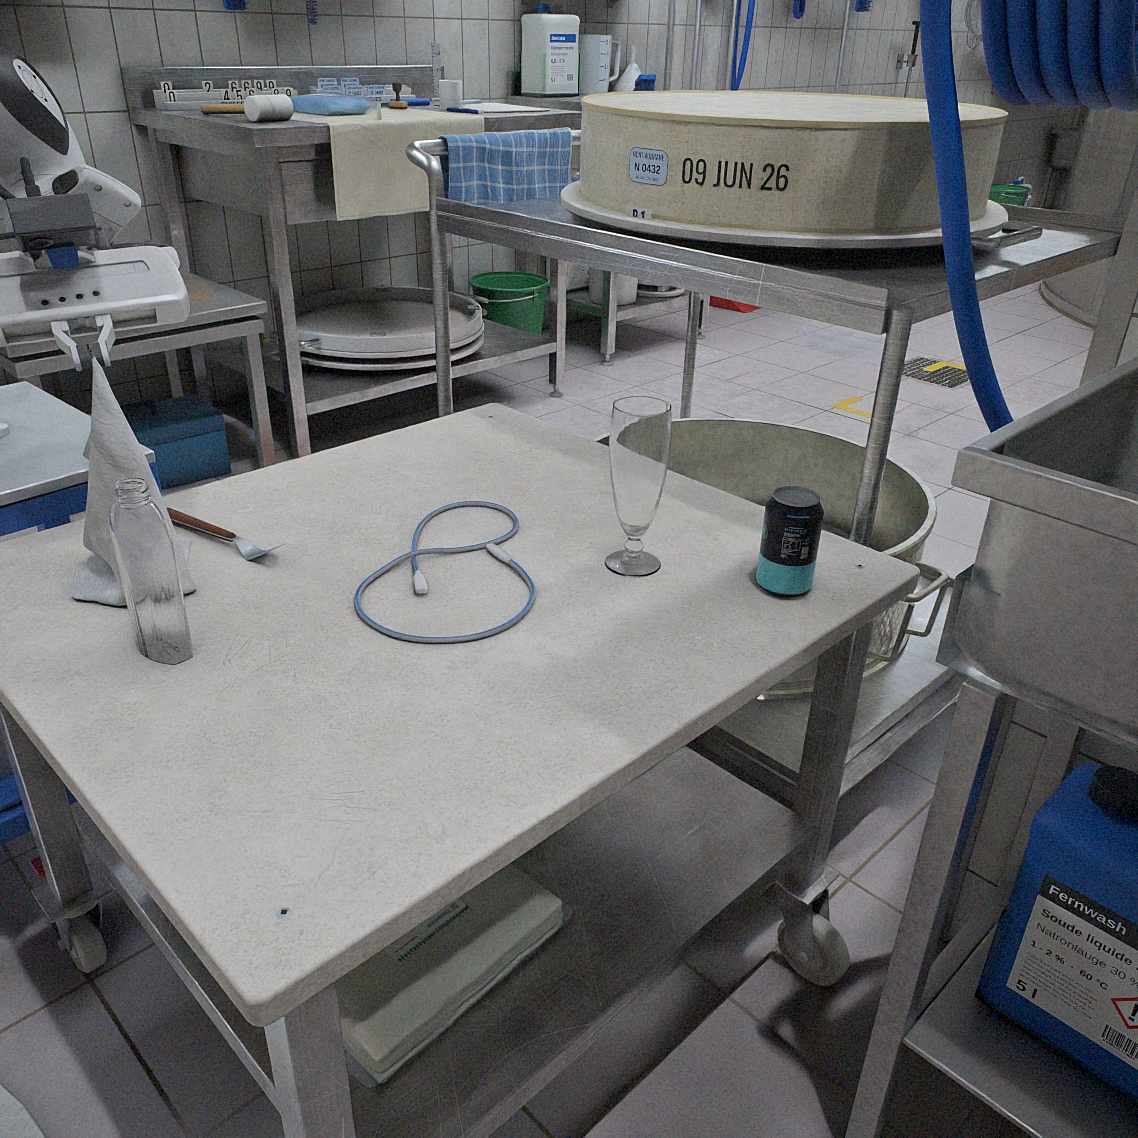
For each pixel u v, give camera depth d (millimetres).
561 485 1246
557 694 856
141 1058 1219
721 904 1105
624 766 778
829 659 1119
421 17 3283
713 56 4309
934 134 971
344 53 3143
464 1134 872
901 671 1640
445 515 1163
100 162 2764
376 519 1150
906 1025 998
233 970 601
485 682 869
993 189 6199
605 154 1349
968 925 1144
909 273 1217
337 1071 708
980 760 831
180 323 2374
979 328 1069
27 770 1126
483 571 1046
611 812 1230
